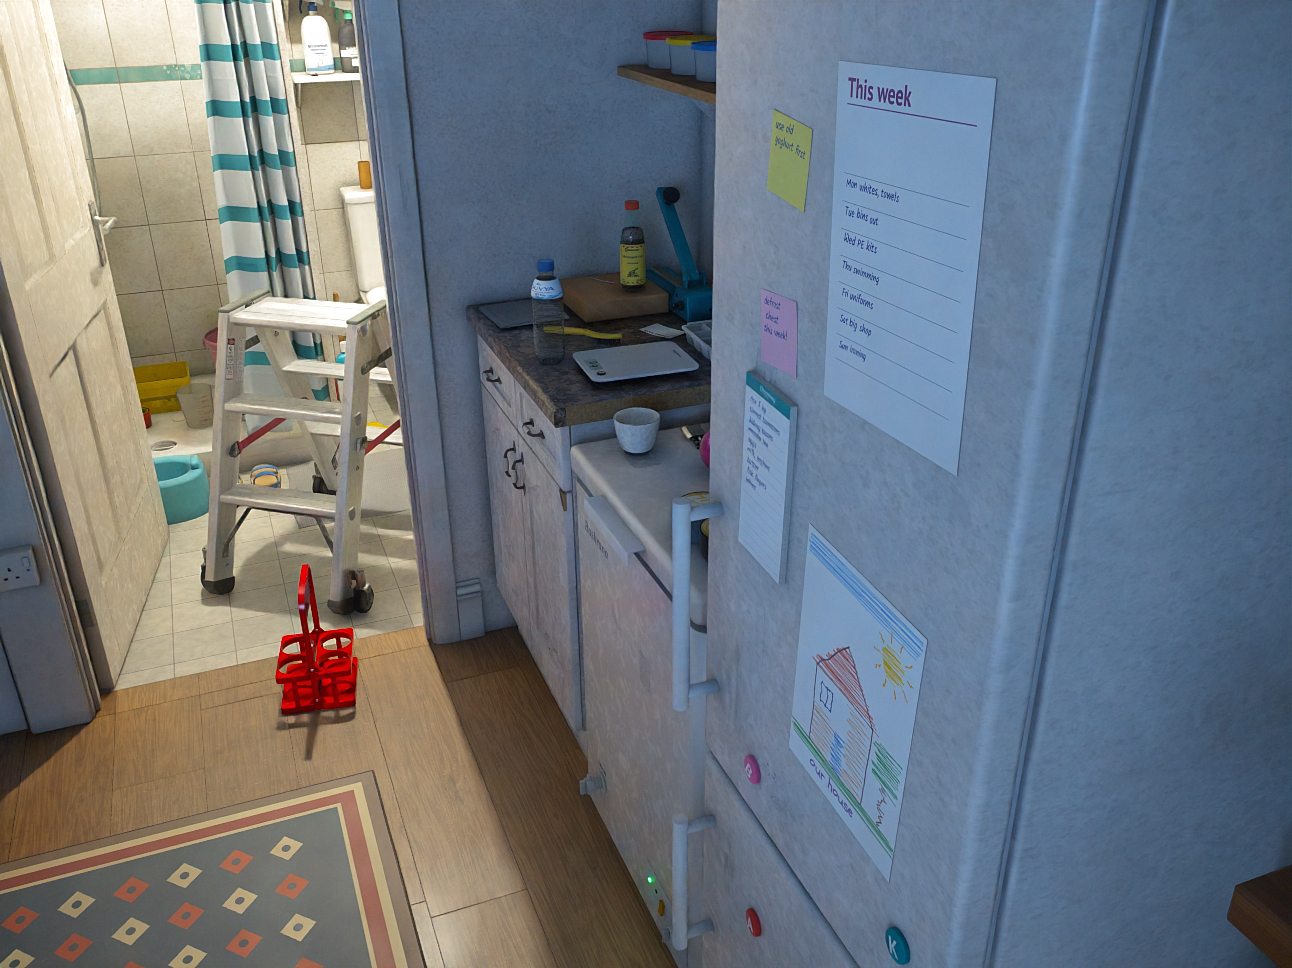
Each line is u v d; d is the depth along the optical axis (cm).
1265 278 82.8
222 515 317.4
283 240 368.6
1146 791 104.2
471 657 294.7
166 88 410.3
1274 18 73.5
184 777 254.3
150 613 315.4
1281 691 105.6
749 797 143.9
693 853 183.1
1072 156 72.6
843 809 119.1
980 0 77.8
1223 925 119.6
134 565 311.7
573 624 231.1
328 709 275.8
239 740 265.6
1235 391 86.6
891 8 87.4
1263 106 76.1
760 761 138.4
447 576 292.0
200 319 447.2
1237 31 72.8
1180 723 101.8
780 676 128.5
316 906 219.6
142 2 396.9
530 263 267.4
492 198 257.8
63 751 262.8
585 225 268.6
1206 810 109.3
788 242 109.2
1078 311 77.5
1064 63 71.5
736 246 120.0
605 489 192.0
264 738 266.2
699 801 177.6
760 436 120.6
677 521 134.3
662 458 201.8
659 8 254.1
